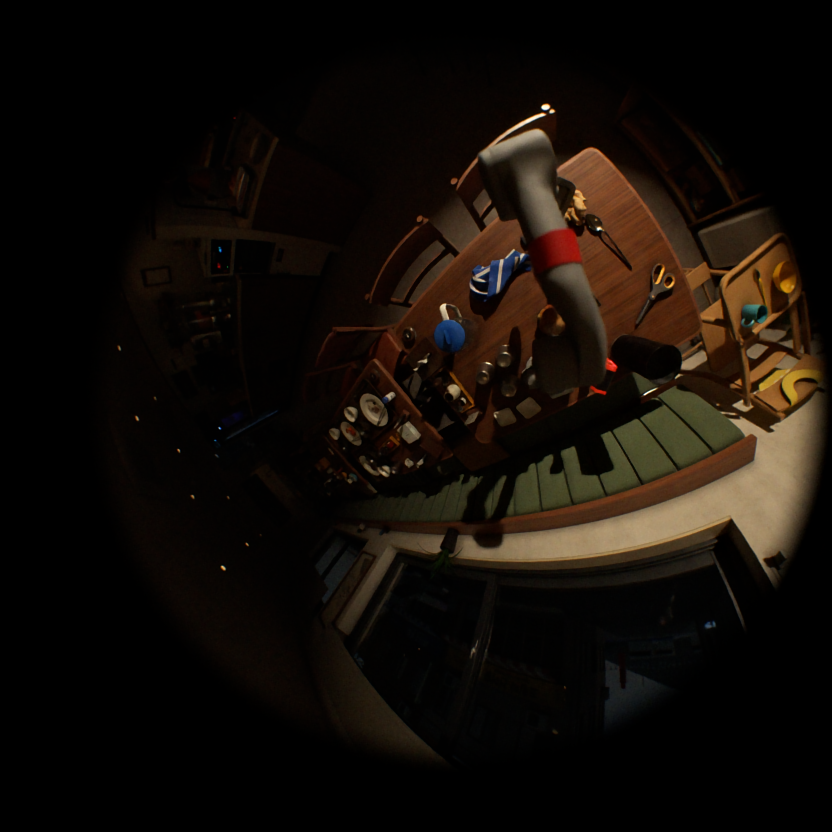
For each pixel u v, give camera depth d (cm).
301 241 98.6
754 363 28.6
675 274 29.8
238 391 172.9
